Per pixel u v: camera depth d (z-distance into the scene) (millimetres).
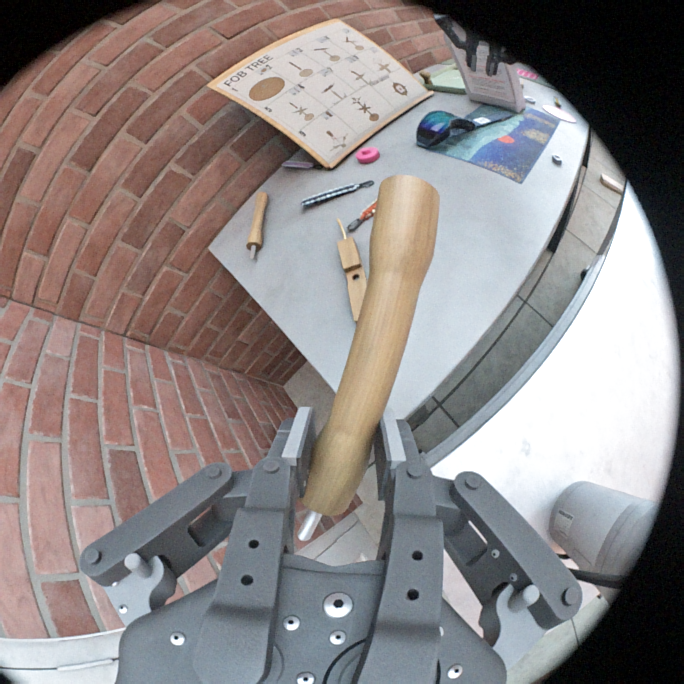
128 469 367
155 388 585
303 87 236
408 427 90
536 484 168
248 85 225
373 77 208
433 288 219
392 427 86
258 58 179
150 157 330
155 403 545
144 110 232
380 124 280
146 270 533
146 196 398
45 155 182
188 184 425
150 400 536
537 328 566
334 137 310
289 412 1075
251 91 235
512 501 184
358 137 310
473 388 724
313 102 260
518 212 148
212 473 72
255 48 175
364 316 87
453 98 180
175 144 332
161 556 59
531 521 156
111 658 120
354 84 226
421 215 66
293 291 341
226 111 311
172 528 56
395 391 229
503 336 666
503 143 137
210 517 78
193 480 72
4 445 199
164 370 665
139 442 431
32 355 334
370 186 292
